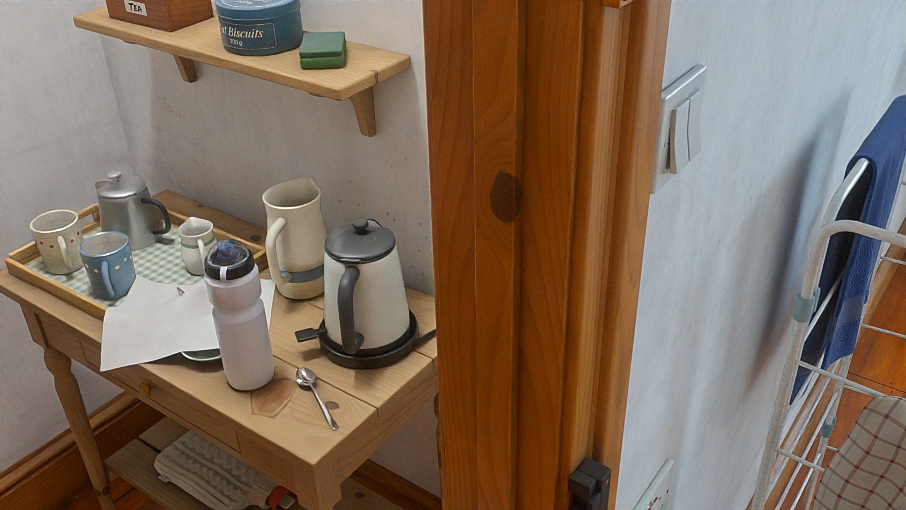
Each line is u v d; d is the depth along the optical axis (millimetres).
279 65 1270
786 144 1088
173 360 1348
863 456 1058
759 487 1200
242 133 1630
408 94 1336
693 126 726
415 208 1443
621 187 630
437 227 697
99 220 1691
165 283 1517
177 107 1717
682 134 710
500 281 665
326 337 1366
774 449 1159
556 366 688
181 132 1749
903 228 2664
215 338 1350
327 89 1202
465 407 781
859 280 1235
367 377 1304
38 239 1507
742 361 1272
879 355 2397
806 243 1414
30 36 1647
